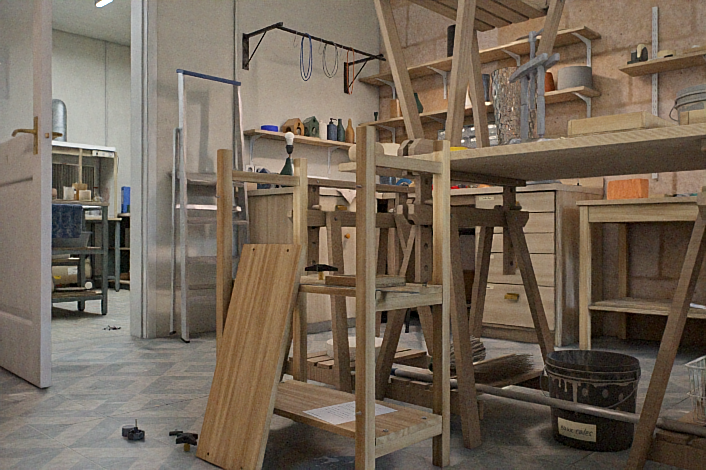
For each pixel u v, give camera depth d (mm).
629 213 3227
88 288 6837
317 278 1917
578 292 3650
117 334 3888
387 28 2074
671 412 2185
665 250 3664
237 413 1657
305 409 1708
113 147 6803
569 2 4073
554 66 4146
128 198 7324
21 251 2681
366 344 1444
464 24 1879
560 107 4113
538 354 3259
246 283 1782
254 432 1593
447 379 1670
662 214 3116
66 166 6927
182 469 1640
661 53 3544
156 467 1654
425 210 1939
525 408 2232
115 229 6871
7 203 2837
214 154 4062
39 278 2493
